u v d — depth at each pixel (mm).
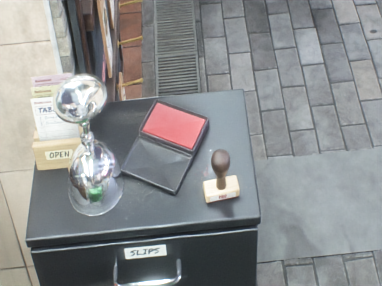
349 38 2865
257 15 2993
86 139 1007
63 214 1057
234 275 1121
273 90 2698
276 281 2166
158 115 1156
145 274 1103
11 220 1399
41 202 1074
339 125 2567
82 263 1074
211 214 1042
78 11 1132
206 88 2729
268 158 2484
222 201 1056
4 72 1167
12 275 1508
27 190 1347
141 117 1178
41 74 1175
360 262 2191
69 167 1040
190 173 1094
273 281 2167
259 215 1036
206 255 1083
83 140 1009
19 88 1190
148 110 1187
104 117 1183
